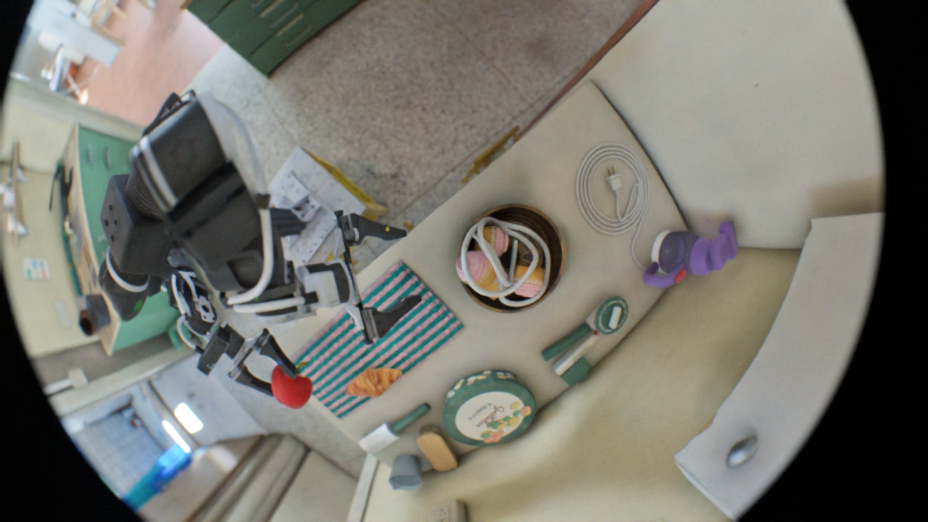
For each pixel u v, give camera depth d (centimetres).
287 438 129.0
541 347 59.6
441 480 50.6
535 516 26.2
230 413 135.5
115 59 158.7
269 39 124.6
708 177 47.2
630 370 48.7
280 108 151.6
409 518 38.3
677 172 56.9
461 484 46.0
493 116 151.3
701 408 24.3
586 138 63.2
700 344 37.1
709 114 38.5
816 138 14.2
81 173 66.2
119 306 25.1
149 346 97.3
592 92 64.1
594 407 46.9
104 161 90.5
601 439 36.8
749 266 37.8
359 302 37.8
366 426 57.7
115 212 23.8
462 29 155.2
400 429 54.6
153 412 117.6
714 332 35.9
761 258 35.2
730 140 36.2
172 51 156.4
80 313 45.0
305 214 96.6
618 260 61.1
